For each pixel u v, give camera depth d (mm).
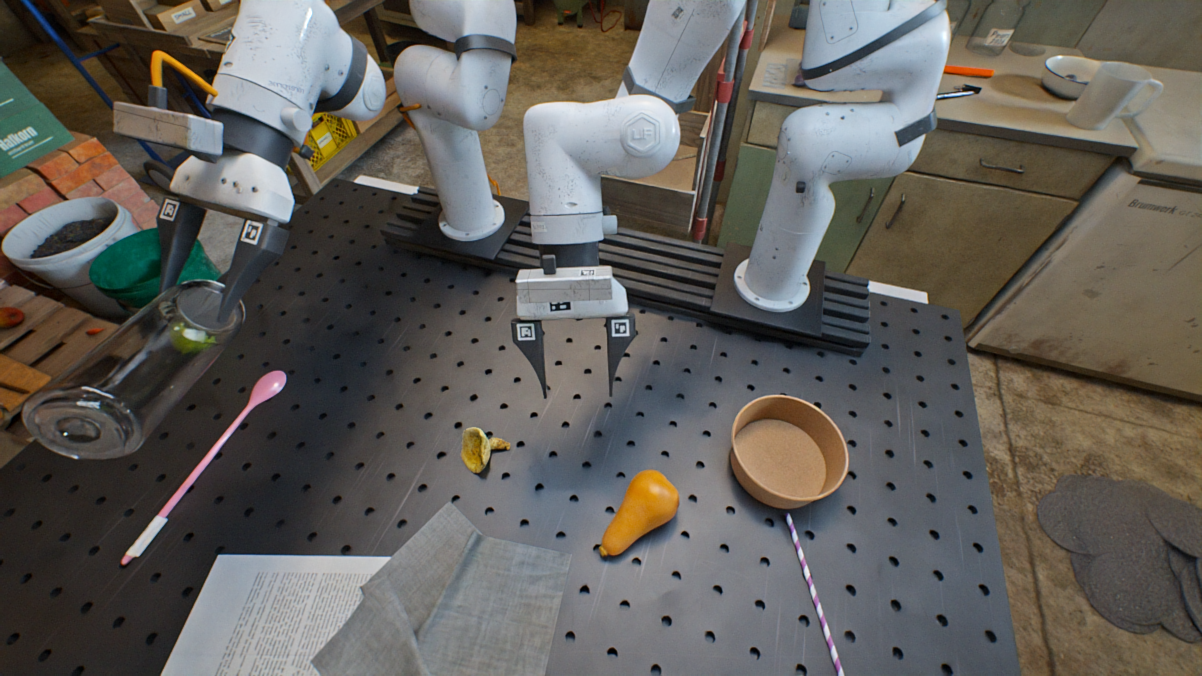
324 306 880
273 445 711
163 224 451
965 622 567
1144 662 1255
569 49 3614
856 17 529
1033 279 1546
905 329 839
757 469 676
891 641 556
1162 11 1442
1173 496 1521
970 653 548
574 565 608
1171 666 1249
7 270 1888
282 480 678
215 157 418
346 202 1070
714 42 487
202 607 581
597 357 806
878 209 1566
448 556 614
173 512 651
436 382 777
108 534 634
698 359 802
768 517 643
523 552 616
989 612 573
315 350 818
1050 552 1421
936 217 1515
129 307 1749
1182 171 1199
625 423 730
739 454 690
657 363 808
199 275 1811
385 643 549
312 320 859
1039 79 1433
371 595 577
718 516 644
